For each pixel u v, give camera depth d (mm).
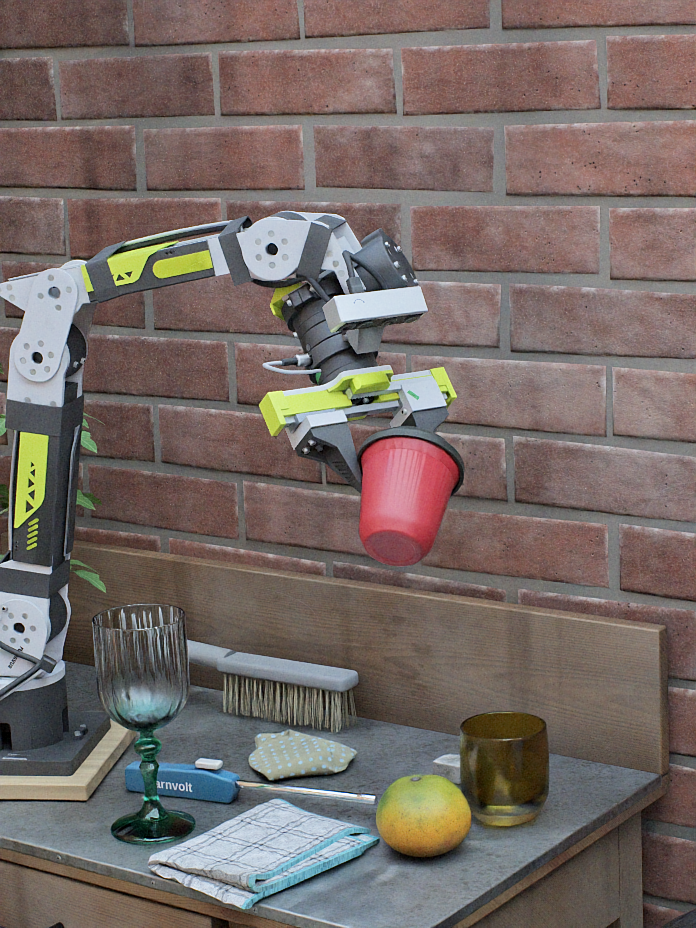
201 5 2161
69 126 2303
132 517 2360
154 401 2308
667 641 1983
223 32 2151
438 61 2008
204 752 2094
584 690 2011
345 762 2022
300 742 2052
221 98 2168
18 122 2346
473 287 2033
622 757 2001
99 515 2389
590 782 1965
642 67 1883
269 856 1785
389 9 2029
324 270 1928
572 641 2008
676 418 1932
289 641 2216
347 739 2112
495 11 1963
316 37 2087
